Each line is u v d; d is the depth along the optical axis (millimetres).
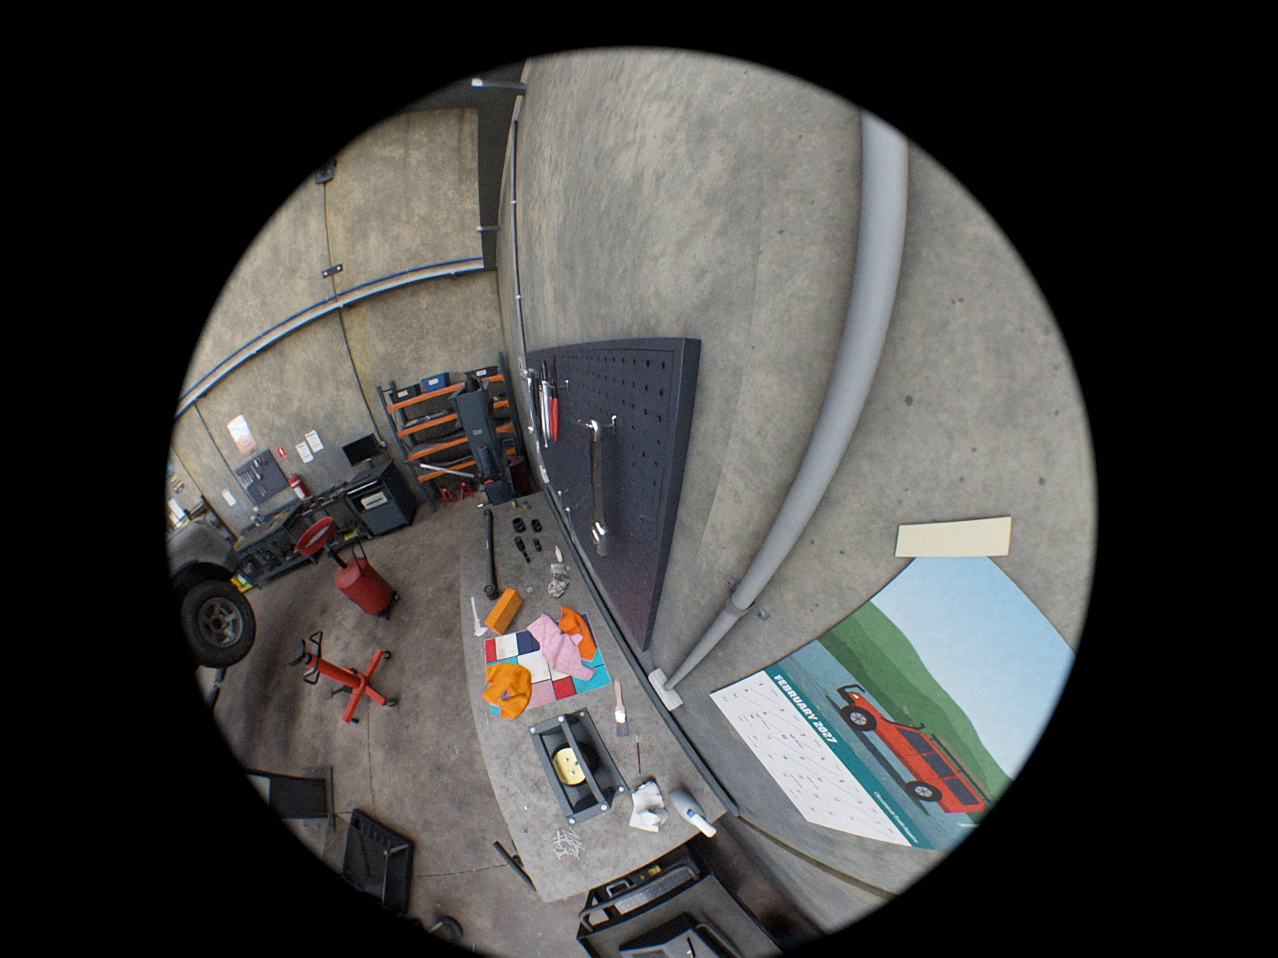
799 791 154
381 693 1033
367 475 2014
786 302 89
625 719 652
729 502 193
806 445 117
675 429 197
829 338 80
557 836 321
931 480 59
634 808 415
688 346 153
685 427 201
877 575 92
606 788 455
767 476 151
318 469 1770
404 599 1778
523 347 940
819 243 55
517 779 455
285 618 1068
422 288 1544
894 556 82
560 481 885
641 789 448
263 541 1080
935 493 58
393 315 1530
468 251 1543
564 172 168
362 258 840
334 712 719
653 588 362
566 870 230
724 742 337
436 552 2327
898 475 73
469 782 767
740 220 77
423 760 778
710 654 298
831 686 125
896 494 76
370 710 890
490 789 768
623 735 610
